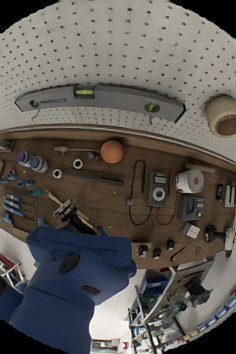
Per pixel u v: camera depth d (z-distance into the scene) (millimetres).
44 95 183
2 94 153
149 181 522
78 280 68
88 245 166
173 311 456
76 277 69
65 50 96
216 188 525
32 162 428
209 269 536
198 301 255
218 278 369
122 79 176
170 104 181
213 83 105
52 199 504
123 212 503
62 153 504
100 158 530
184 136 350
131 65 136
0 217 472
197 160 541
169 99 183
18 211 461
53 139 538
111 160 456
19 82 141
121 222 497
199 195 518
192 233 449
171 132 349
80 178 517
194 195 517
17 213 453
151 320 436
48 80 167
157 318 432
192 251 477
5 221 473
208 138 305
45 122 368
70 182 514
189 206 461
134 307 1021
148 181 521
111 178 520
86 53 111
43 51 83
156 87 180
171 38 56
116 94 186
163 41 68
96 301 70
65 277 66
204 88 130
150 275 1103
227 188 502
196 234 448
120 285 77
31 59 90
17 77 122
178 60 96
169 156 538
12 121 323
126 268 133
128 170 526
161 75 145
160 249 482
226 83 83
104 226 494
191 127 284
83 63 135
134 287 1223
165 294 514
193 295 344
